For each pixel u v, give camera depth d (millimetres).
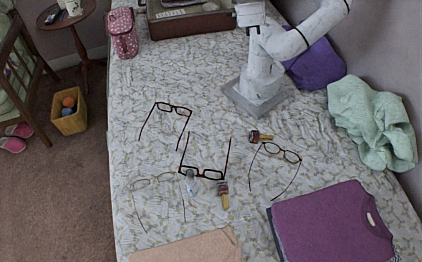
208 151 839
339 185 685
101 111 1691
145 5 1232
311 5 1085
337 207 649
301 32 647
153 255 632
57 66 1928
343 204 654
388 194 743
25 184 1403
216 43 1144
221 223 713
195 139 865
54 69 1940
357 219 633
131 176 795
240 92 944
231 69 1048
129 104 956
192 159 824
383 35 743
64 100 1550
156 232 701
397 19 674
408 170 754
